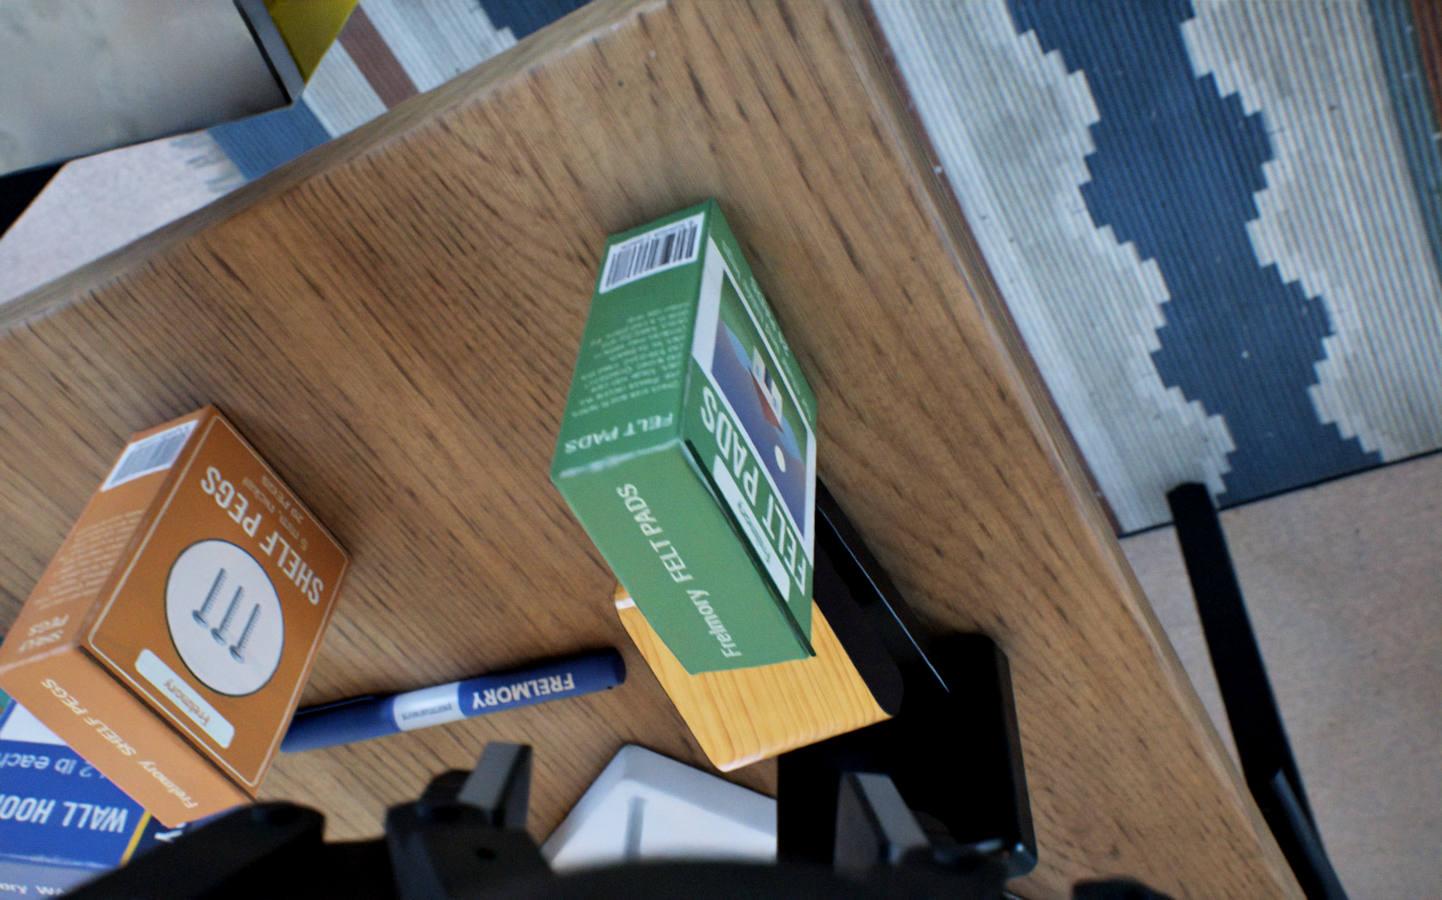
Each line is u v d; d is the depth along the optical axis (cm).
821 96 33.0
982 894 14.4
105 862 41.4
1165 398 128.4
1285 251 117.3
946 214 35.7
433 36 113.2
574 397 30.8
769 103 33.3
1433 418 126.7
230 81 44.5
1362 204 114.0
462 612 46.9
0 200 83.9
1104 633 43.9
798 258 36.0
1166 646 45.5
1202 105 109.8
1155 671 44.7
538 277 37.4
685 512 29.1
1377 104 108.6
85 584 36.6
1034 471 39.9
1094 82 109.4
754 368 33.6
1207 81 108.6
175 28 43.6
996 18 107.0
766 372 34.5
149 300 39.6
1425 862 168.5
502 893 8.3
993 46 108.4
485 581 45.8
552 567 44.9
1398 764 158.0
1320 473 132.1
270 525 42.2
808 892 8.0
